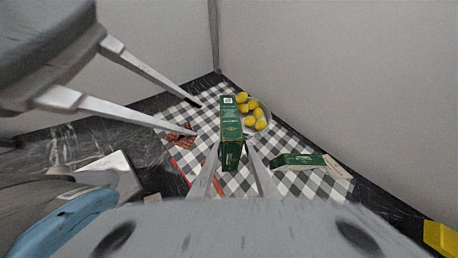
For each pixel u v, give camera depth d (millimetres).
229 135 163
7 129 451
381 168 425
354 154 450
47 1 91
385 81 311
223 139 157
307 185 440
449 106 292
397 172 407
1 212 201
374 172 447
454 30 253
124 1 396
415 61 280
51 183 247
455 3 244
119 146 462
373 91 329
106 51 123
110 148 457
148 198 348
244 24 473
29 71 89
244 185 418
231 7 481
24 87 88
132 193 375
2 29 79
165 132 506
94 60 428
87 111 107
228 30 545
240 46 539
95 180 345
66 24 94
